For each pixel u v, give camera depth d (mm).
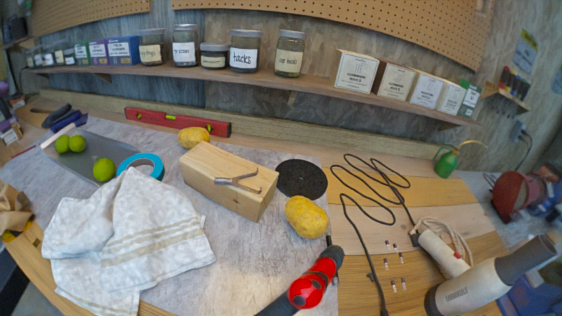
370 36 474
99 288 180
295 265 284
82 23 557
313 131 606
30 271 137
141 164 467
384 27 433
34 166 362
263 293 237
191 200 397
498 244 191
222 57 505
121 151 504
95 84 734
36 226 222
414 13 385
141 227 263
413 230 309
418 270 233
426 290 188
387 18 417
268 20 509
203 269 266
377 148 596
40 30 589
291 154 574
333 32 493
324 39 509
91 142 517
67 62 577
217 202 395
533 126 363
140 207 296
